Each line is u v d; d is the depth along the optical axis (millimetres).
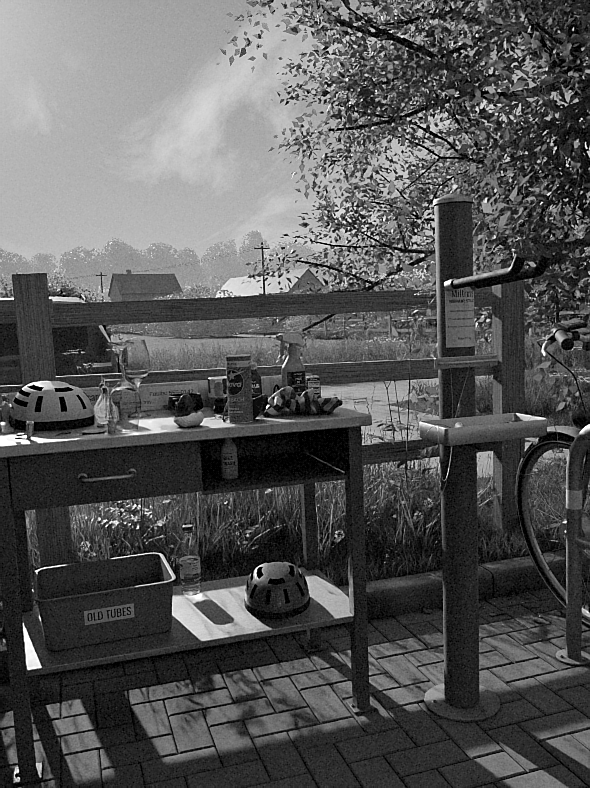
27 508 1760
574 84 5705
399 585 2783
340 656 2436
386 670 2323
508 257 5865
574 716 1998
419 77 7632
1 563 1753
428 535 3114
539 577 2936
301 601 2095
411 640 2523
